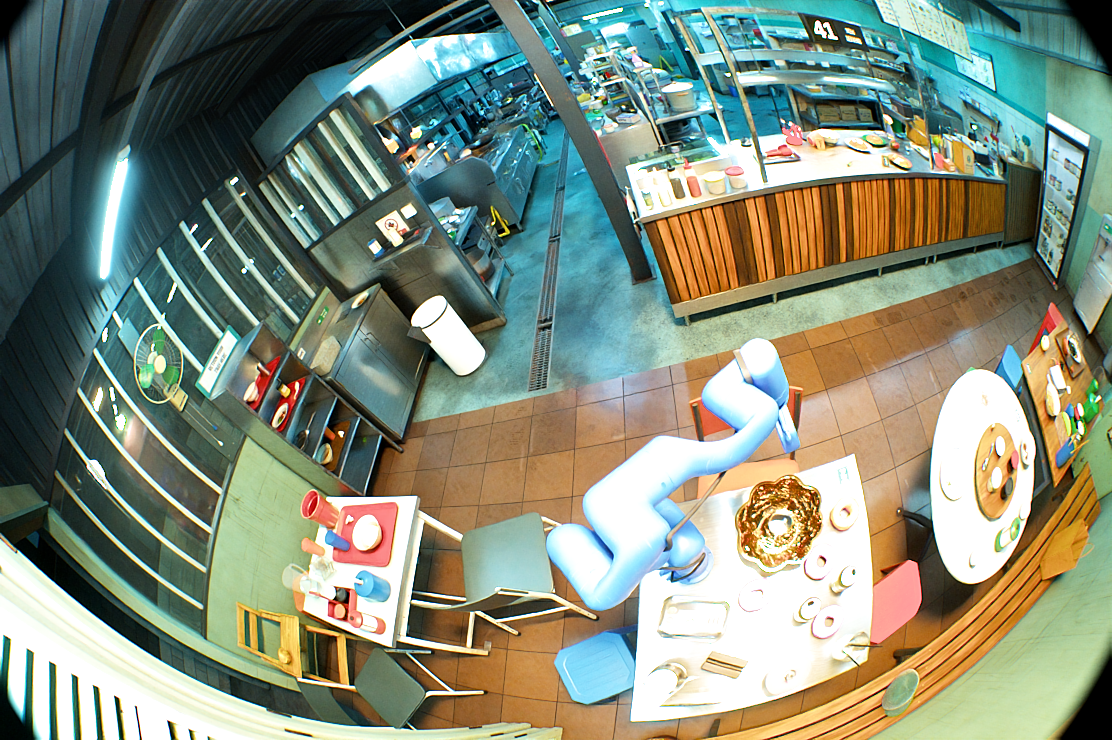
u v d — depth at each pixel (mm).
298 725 391
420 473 2715
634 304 2870
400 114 8570
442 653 1716
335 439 2566
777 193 1663
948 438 653
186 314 3179
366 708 1482
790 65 2558
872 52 1662
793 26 2055
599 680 1031
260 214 2457
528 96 7683
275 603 1722
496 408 2805
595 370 2633
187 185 1555
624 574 490
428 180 3921
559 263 3648
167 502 2297
